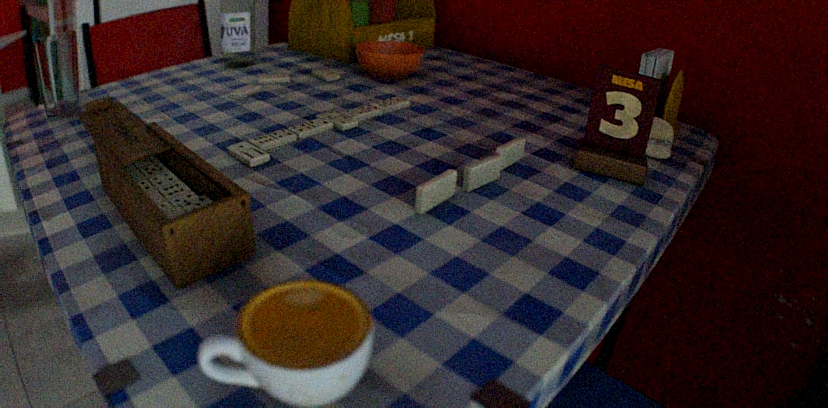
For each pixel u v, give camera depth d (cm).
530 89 77.0
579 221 42.3
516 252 37.7
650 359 90.2
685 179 51.9
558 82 82.8
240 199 32.6
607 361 88.3
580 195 46.5
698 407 84.3
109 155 37.2
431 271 35.2
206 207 31.1
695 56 67.4
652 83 46.1
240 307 30.4
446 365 27.5
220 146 51.6
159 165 42.1
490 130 59.7
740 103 64.5
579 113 68.7
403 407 24.7
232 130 55.6
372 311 31.2
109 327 27.1
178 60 109.3
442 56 92.2
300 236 37.9
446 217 41.6
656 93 46.4
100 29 92.1
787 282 65.7
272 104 63.8
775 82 58.9
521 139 51.4
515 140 51.0
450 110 65.0
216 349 21.7
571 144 57.8
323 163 49.1
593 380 62.7
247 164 47.6
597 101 49.4
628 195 47.3
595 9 76.6
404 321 30.6
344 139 54.6
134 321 28.0
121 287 30.6
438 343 29.0
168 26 105.5
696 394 84.1
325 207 41.9
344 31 81.6
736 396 77.3
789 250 64.4
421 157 51.6
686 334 83.0
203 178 36.6
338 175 47.1
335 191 44.4
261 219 39.6
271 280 33.1
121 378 23.7
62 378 101.8
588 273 35.7
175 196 37.6
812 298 62.4
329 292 25.8
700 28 65.1
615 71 47.2
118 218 38.0
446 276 34.8
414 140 55.4
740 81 63.3
